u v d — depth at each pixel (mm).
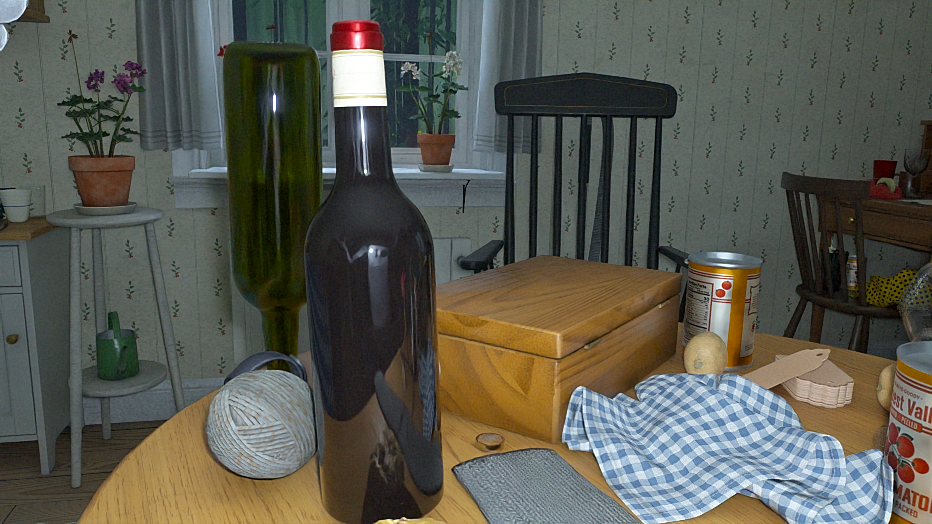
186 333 2326
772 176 2681
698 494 467
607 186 2103
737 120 2606
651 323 694
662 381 633
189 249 2278
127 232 2228
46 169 2145
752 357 769
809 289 2445
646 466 496
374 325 401
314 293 410
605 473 496
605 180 2108
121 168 1884
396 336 406
